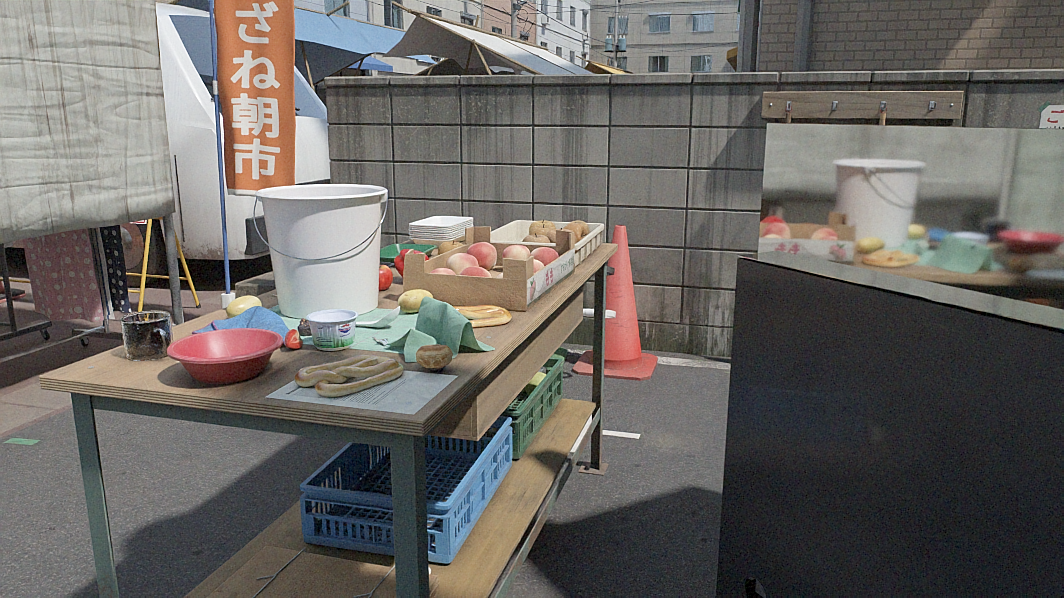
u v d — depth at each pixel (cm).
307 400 120.1
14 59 296.3
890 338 145.3
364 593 154.8
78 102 325.6
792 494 171.4
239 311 162.0
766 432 176.4
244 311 156.1
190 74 516.4
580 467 276.4
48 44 311.4
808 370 163.6
